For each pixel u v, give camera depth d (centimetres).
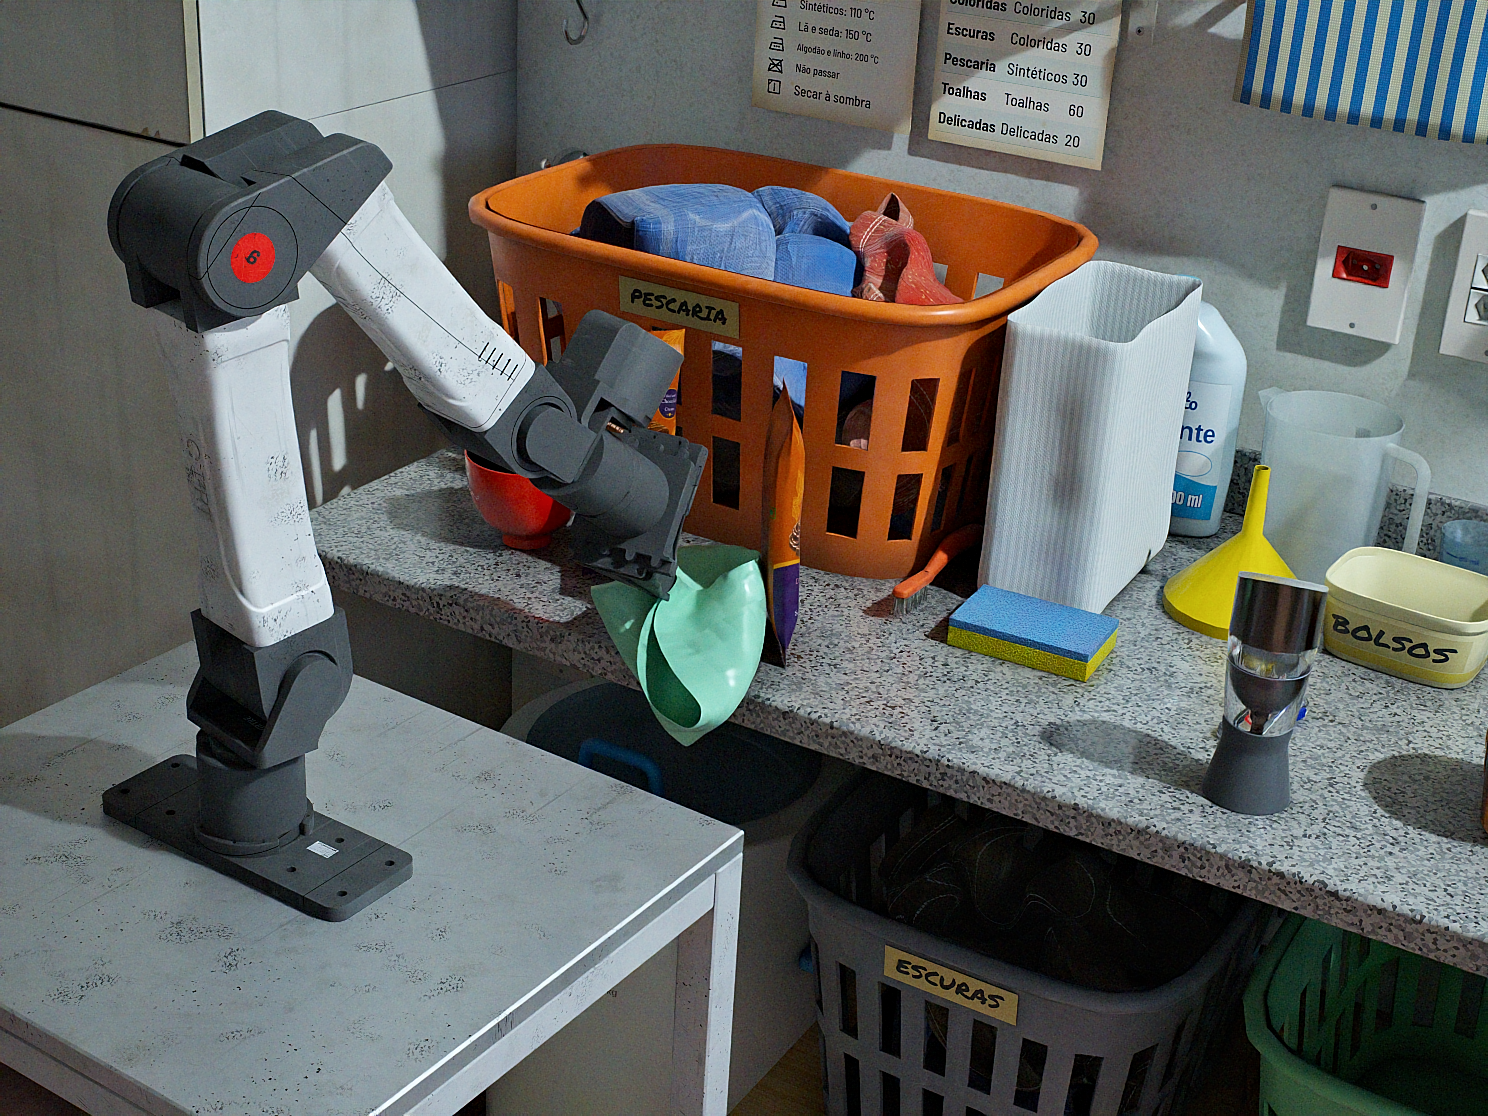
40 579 199.9
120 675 142.3
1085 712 146.9
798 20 187.7
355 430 198.6
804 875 159.9
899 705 146.3
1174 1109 169.9
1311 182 169.5
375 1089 104.5
